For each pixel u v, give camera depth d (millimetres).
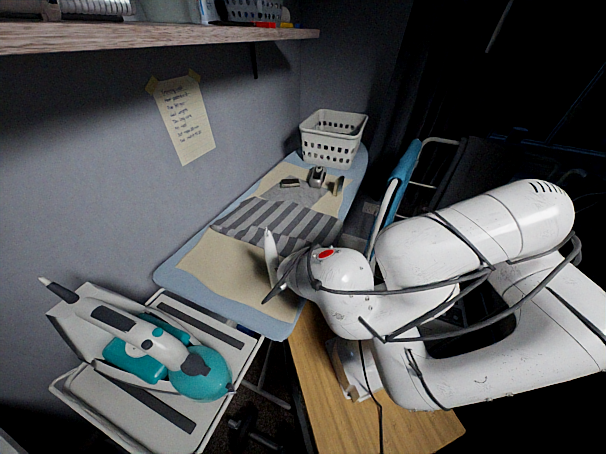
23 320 423
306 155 943
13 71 330
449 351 1266
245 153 911
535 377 219
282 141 1176
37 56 347
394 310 261
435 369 267
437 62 770
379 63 993
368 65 1013
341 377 491
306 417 1024
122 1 284
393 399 292
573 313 215
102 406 353
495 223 218
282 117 1103
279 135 1128
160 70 519
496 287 286
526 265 256
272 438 967
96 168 460
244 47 738
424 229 236
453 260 226
